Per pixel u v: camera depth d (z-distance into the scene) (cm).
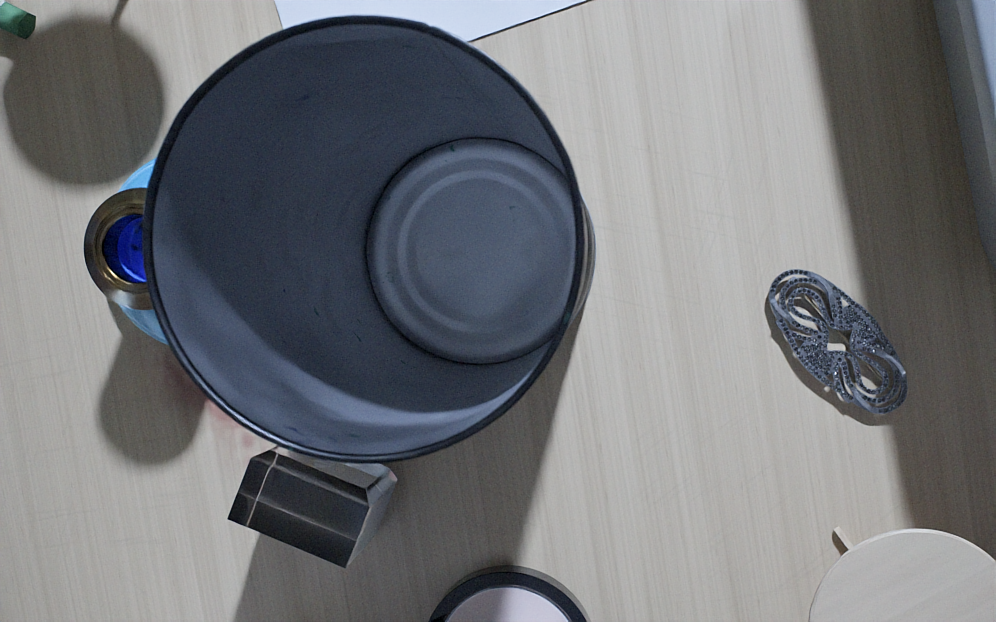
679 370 41.1
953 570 34.2
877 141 39.6
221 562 44.0
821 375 40.0
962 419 40.0
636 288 41.1
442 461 42.5
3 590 45.3
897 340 40.0
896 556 34.4
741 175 40.3
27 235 44.0
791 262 40.3
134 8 42.8
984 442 39.9
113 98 43.1
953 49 37.0
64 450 44.5
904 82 39.4
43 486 44.7
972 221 39.4
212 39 42.5
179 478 44.0
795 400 40.7
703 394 41.1
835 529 40.6
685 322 41.0
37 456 44.7
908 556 34.3
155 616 44.5
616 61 40.6
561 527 42.1
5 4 42.4
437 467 42.6
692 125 40.4
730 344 40.8
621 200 40.9
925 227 39.6
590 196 41.1
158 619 44.5
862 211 39.9
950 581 34.2
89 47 43.1
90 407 44.2
